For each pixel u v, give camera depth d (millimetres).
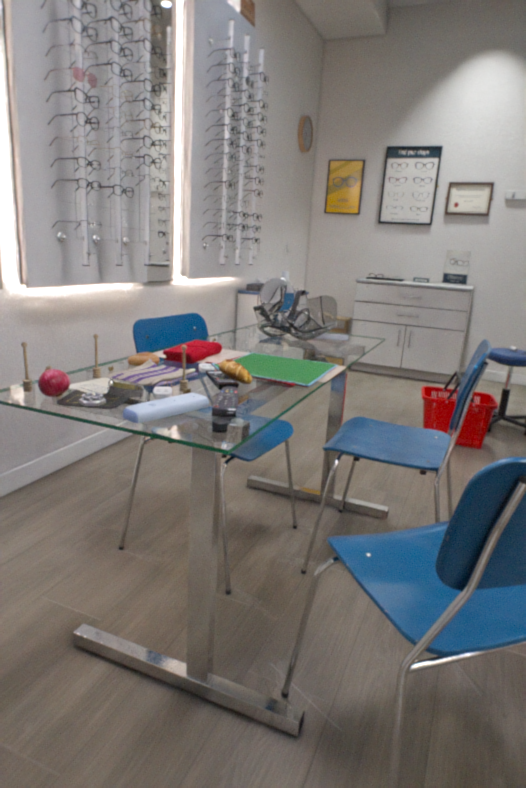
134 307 2871
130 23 2234
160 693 1299
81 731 1186
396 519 2235
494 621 959
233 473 2586
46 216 2100
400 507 2344
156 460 2682
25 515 2080
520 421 3497
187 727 1212
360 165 4985
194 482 1150
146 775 1097
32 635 1460
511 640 913
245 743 1182
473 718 1284
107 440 2816
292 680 1364
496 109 4472
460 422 1592
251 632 1525
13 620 1512
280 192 4496
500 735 1243
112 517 2106
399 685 860
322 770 1132
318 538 2048
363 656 1460
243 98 3183
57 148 2096
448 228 4830
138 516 2126
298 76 4452
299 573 1818
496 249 4718
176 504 2244
